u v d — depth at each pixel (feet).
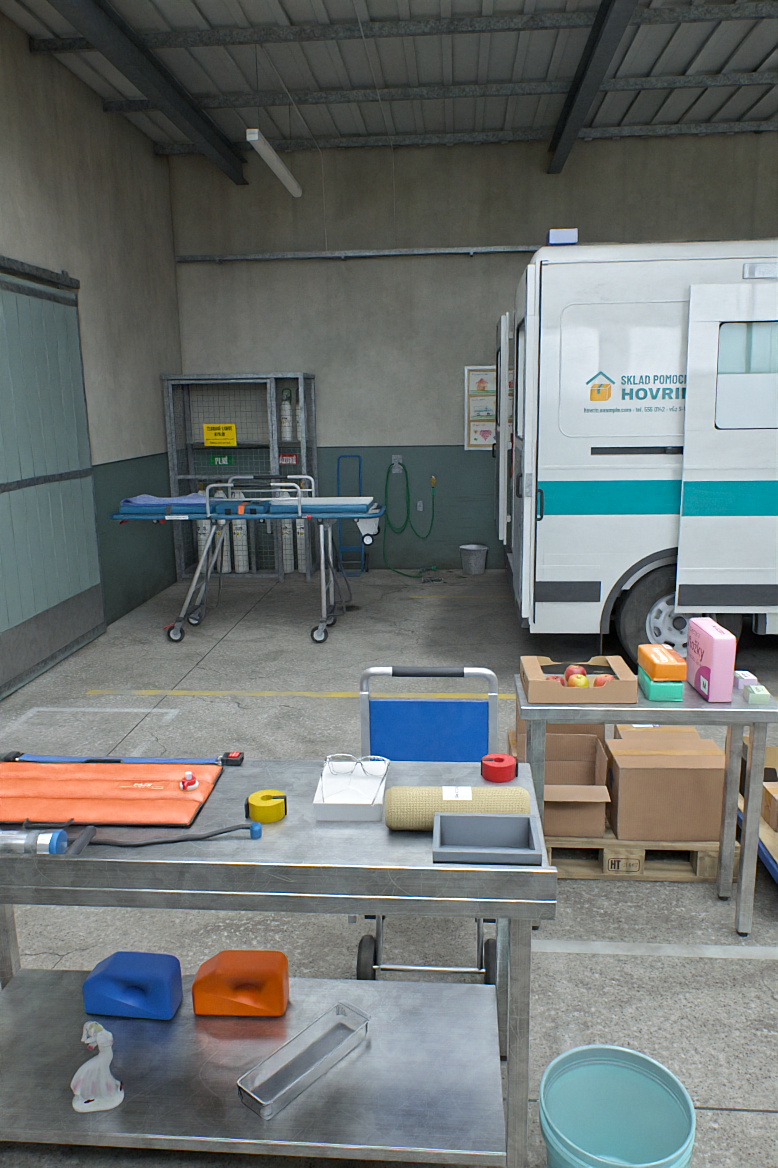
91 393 20.767
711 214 25.484
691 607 16.144
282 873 5.117
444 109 22.698
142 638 20.563
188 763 7.021
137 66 17.596
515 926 5.222
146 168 24.436
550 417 15.904
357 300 26.760
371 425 27.543
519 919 5.210
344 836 5.812
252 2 16.457
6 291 16.421
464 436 27.397
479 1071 6.288
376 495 28.009
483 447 27.387
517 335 15.780
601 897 9.612
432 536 28.157
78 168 20.054
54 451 18.377
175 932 9.101
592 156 25.393
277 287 26.858
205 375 25.393
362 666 18.119
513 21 16.987
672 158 25.244
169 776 6.628
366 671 7.728
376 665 18.172
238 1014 6.871
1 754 7.207
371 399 27.370
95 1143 5.835
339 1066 6.357
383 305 26.734
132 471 23.387
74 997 7.144
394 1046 6.545
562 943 8.810
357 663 18.331
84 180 20.376
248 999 6.885
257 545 28.361
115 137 22.222
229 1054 6.491
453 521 28.000
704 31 18.097
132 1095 6.120
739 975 8.284
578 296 15.536
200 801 6.278
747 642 19.421
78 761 7.098
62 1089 6.184
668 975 8.300
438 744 7.859
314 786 6.575
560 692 8.427
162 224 25.761
